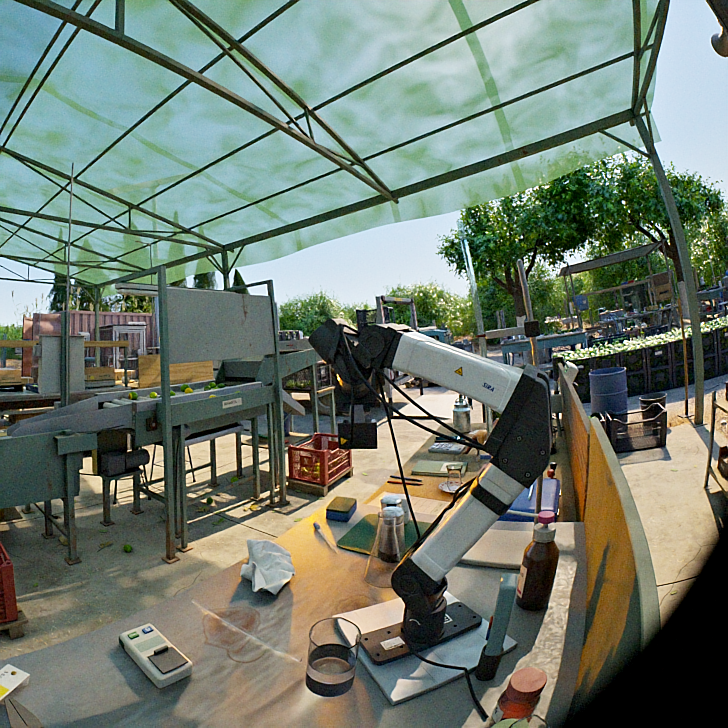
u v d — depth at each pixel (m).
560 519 0.533
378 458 3.097
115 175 4.569
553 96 2.175
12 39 2.566
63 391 2.467
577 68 1.843
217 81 2.978
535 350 0.511
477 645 0.250
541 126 2.498
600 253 9.097
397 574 0.370
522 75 2.118
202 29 2.315
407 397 0.425
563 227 7.219
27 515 2.369
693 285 1.298
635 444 1.411
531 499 0.599
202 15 2.328
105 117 3.567
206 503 2.605
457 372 0.392
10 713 0.247
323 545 0.673
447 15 1.920
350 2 2.065
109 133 3.824
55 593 1.451
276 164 3.941
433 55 2.268
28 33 2.555
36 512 2.434
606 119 2.053
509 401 0.313
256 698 0.286
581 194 6.976
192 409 2.213
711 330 1.510
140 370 4.603
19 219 6.331
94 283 9.778
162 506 2.590
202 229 5.785
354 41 2.328
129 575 1.648
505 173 3.105
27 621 1.136
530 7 1.624
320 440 3.106
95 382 4.368
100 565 1.747
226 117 3.366
